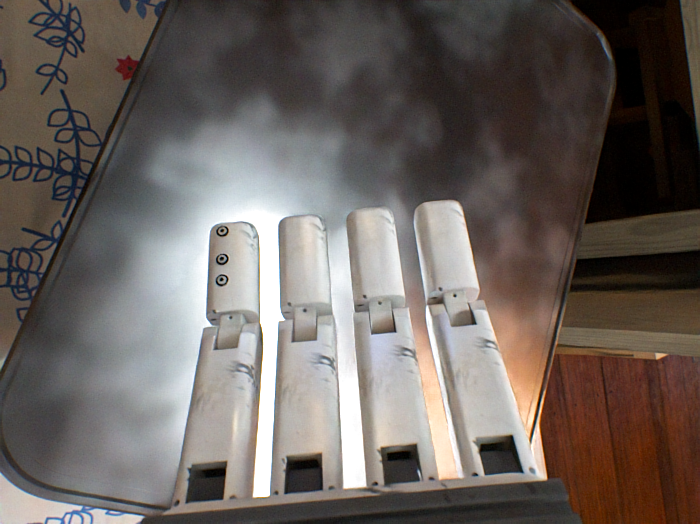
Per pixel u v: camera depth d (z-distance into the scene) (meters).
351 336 0.309
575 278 1.406
